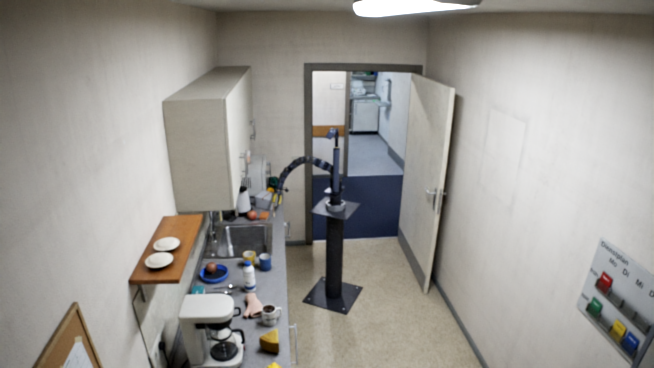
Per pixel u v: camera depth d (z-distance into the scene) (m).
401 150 6.975
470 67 2.985
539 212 2.210
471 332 3.118
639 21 1.370
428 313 3.506
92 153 1.142
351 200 5.795
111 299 1.229
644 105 1.406
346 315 3.486
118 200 1.343
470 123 3.059
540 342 2.178
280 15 3.586
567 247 1.958
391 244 4.649
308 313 3.503
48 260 0.872
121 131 1.380
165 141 1.958
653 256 1.389
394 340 3.192
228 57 3.683
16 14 0.722
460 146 3.267
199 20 2.775
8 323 0.691
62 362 0.864
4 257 0.701
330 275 3.580
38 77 0.833
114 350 1.207
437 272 3.875
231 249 3.109
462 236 3.291
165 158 1.955
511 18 2.346
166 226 1.784
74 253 1.007
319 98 6.084
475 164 3.013
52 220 0.902
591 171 1.761
